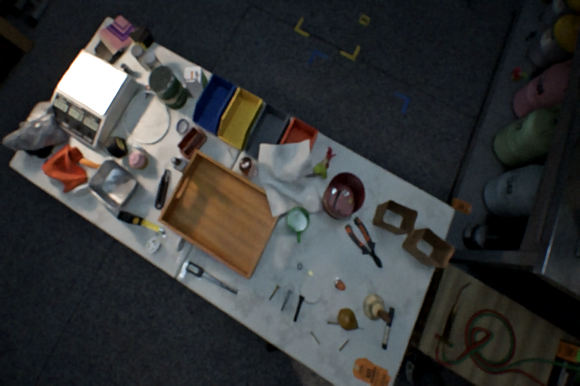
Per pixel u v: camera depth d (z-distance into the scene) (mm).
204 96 1061
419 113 1876
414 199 1023
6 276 1722
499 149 1571
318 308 957
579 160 876
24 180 1841
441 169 1798
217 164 996
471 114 1868
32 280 1714
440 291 1185
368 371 914
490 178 1619
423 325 1178
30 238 1765
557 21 1511
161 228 1014
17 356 1629
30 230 1775
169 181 1055
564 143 957
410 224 914
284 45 1997
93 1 2107
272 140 1074
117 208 988
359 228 1007
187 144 1064
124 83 1061
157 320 1655
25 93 1967
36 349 1636
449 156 1814
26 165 1079
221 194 1033
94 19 2075
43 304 1686
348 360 924
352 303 958
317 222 1014
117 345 1633
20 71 2003
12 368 1616
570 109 1034
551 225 853
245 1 2079
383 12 2035
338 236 1003
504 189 1405
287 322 950
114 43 1146
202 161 1059
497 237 1359
